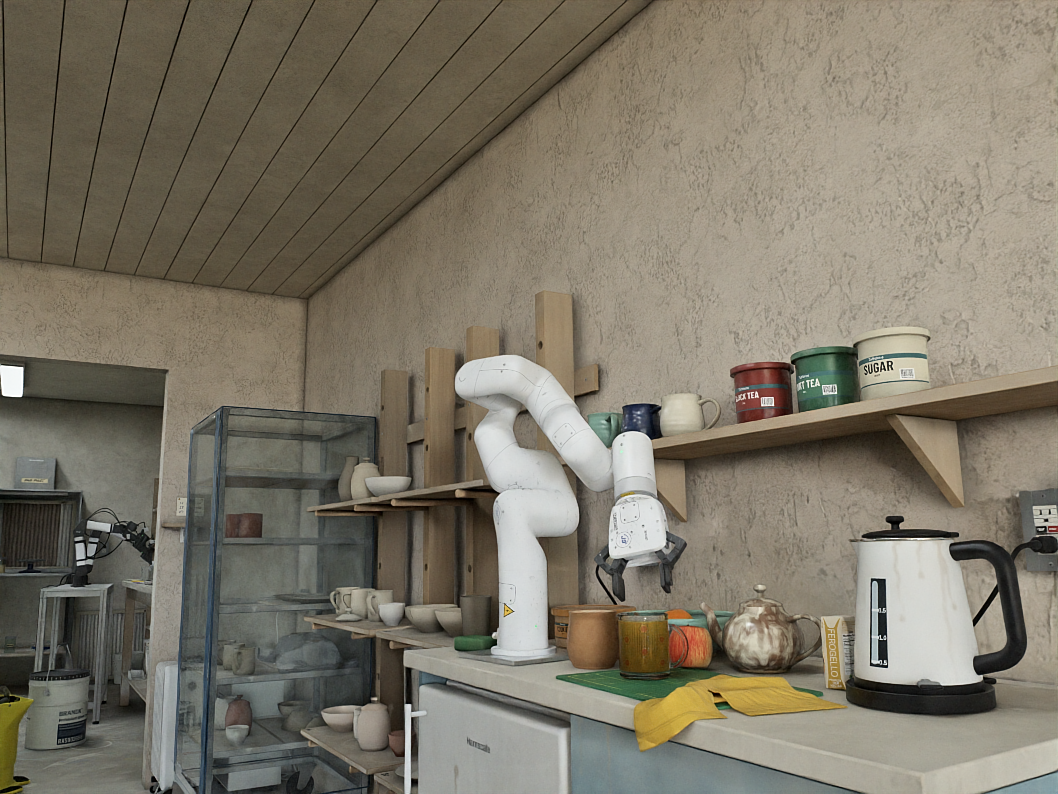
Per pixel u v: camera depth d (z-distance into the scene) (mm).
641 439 1532
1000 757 813
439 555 2821
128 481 7848
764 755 910
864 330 1545
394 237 3653
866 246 1556
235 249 3939
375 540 3552
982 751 825
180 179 3188
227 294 4519
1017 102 1328
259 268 4209
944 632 1038
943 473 1318
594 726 1199
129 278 4274
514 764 1375
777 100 1779
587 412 2289
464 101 2667
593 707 1180
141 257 4042
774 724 976
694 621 1526
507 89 2600
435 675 1769
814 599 1592
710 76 1968
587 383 2253
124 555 7730
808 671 1382
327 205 3455
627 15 2241
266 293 4618
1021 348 1293
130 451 7898
